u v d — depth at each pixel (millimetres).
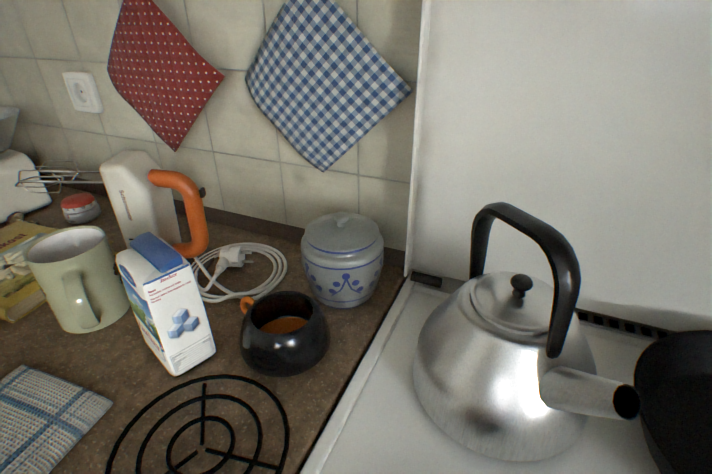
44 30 786
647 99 420
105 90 797
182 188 622
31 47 825
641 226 481
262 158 719
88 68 787
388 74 520
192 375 499
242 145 723
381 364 516
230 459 408
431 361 418
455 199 563
